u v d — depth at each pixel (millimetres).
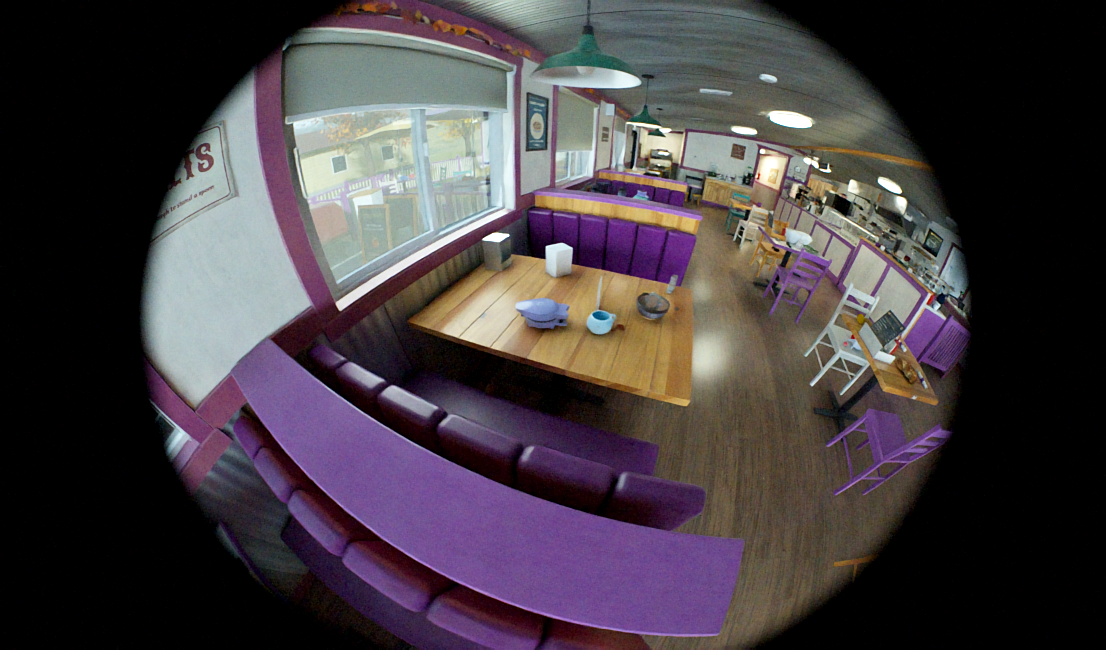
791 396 1645
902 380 791
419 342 1279
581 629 249
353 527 352
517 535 280
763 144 5559
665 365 963
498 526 289
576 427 1061
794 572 632
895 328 855
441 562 235
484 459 506
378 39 408
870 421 917
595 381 929
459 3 475
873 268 2393
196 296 312
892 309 1950
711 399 1678
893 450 704
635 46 1066
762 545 837
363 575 250
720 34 670
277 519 506
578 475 461
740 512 1029
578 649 183
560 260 1386
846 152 2739
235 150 278
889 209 3494
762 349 2079
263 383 421
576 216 1766
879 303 2233
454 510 301
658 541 268
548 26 814
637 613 182
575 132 2295
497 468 509
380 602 408
